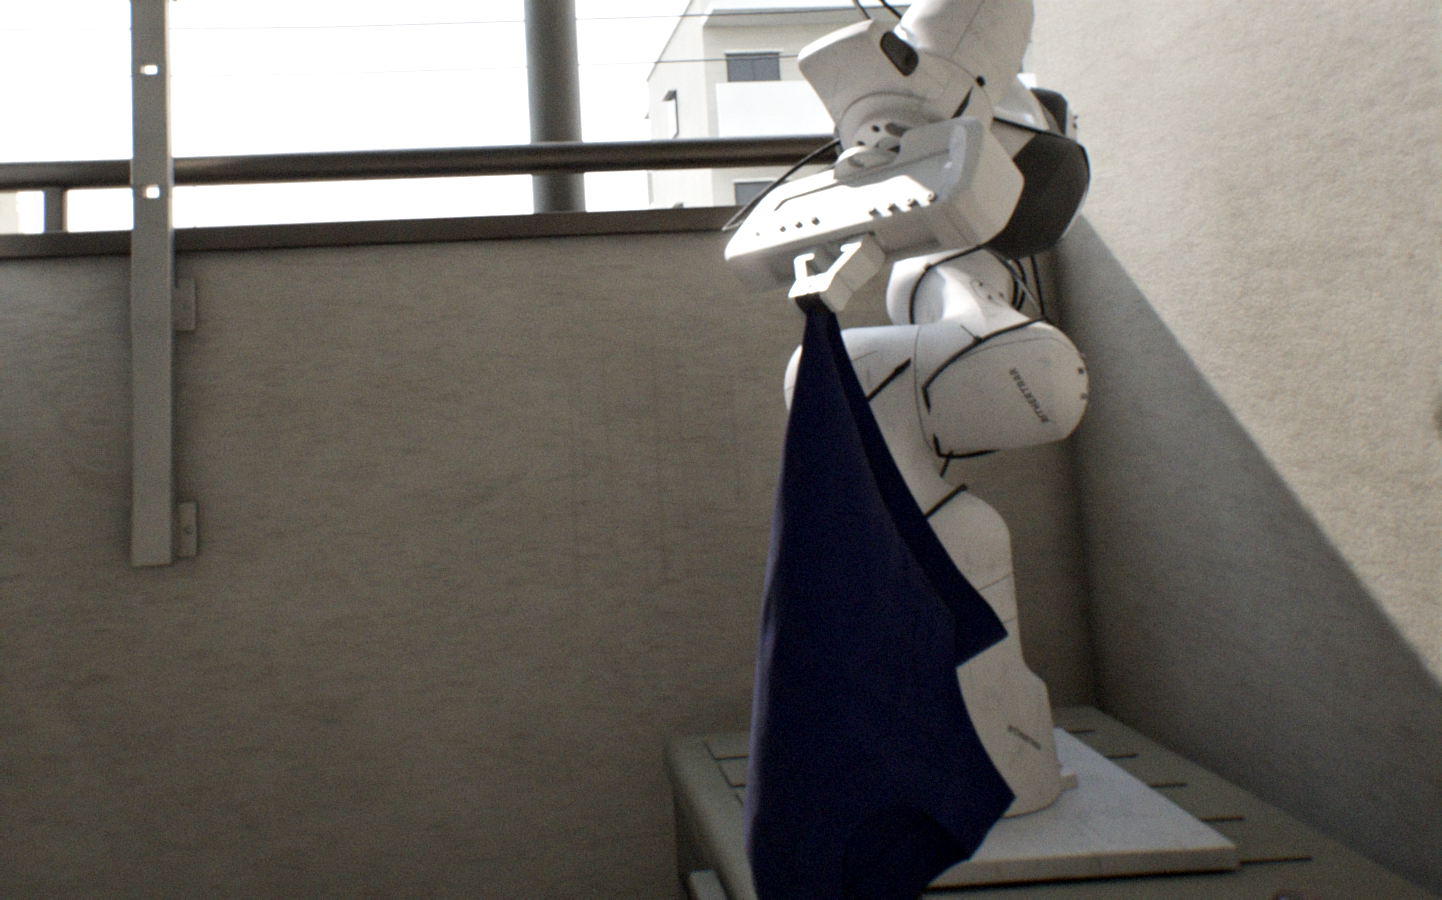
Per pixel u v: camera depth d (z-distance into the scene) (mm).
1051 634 1543
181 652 1445
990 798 682
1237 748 1263
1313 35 1103
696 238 1562
